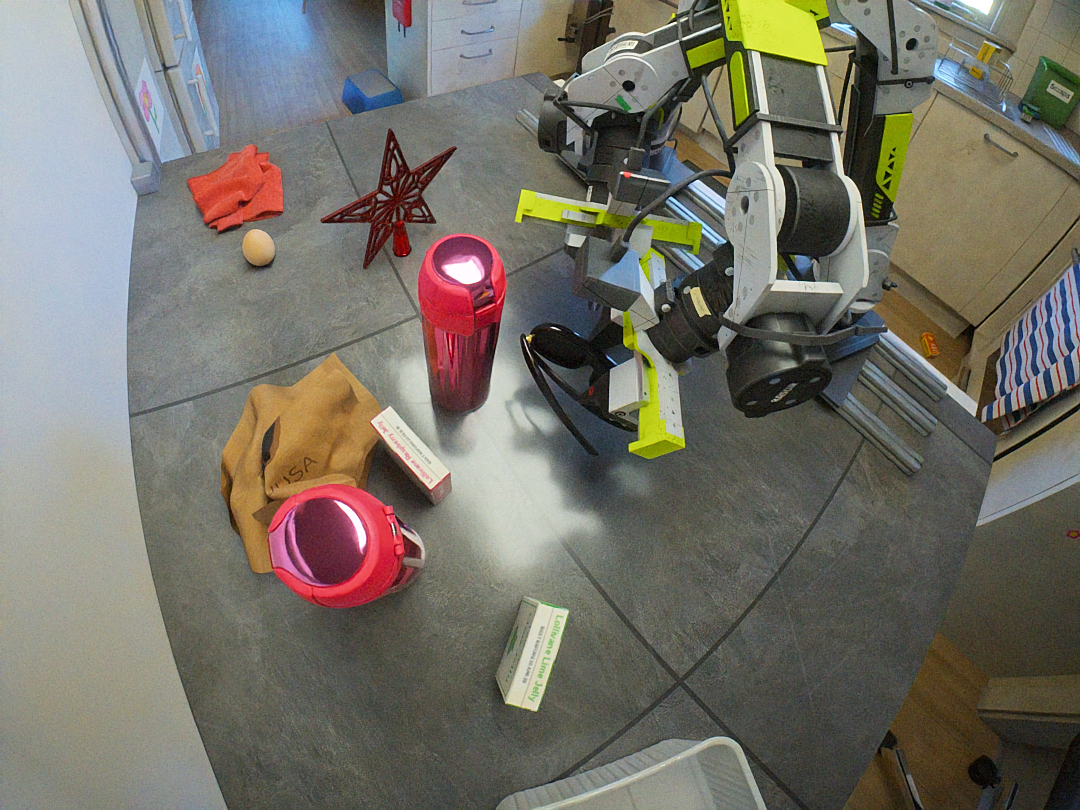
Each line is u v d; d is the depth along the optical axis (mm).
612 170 345
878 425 325
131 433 274
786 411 373
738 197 244
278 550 118
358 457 310
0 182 215
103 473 202
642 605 220
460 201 637
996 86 1142
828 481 296
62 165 330
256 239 465
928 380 359
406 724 127
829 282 215
